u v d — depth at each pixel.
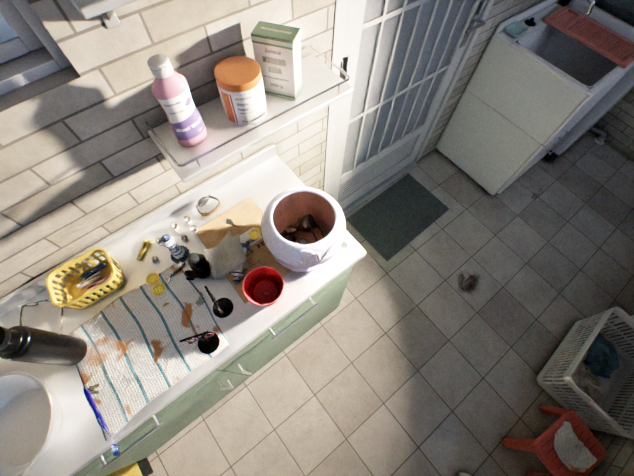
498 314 1.751
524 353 1.661
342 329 1.689
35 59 0.553
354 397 1.545
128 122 0.690
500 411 1.535
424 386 1.577
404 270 1.849
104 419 0.733
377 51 1.070
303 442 1.454
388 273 1.838
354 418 1.505
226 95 0.672
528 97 1.537
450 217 2.020
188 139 0.689
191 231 0.962
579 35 1.499
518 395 1.569
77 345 0.762
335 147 1.372
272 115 0.766
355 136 1.433
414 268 1.857
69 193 0.721
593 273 1.879
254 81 0.657
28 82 0.553
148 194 0.882
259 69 0.668
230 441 1.446
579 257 1.924
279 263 0.921
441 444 1.466
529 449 1.311
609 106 1.762
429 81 1.491
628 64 1.402
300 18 0.772
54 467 0.688
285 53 0.679
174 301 0.865
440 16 1.160
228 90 0.658
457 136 2.028
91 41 0.535
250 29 0.711
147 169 0.817
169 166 0.857
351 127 1.353
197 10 0.609
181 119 0.642
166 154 0.704
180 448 1.425
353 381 1.577
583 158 2.288
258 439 1.453
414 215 2.011
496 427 1.503
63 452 0.701
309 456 1.430
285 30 0.667
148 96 0.676
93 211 0.802
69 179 0.696
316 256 0.779
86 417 0.735
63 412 0.737
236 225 0.971
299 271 0.886
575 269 1.887
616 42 1.490
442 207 2.045
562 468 1.242
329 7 0.802
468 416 1.522
